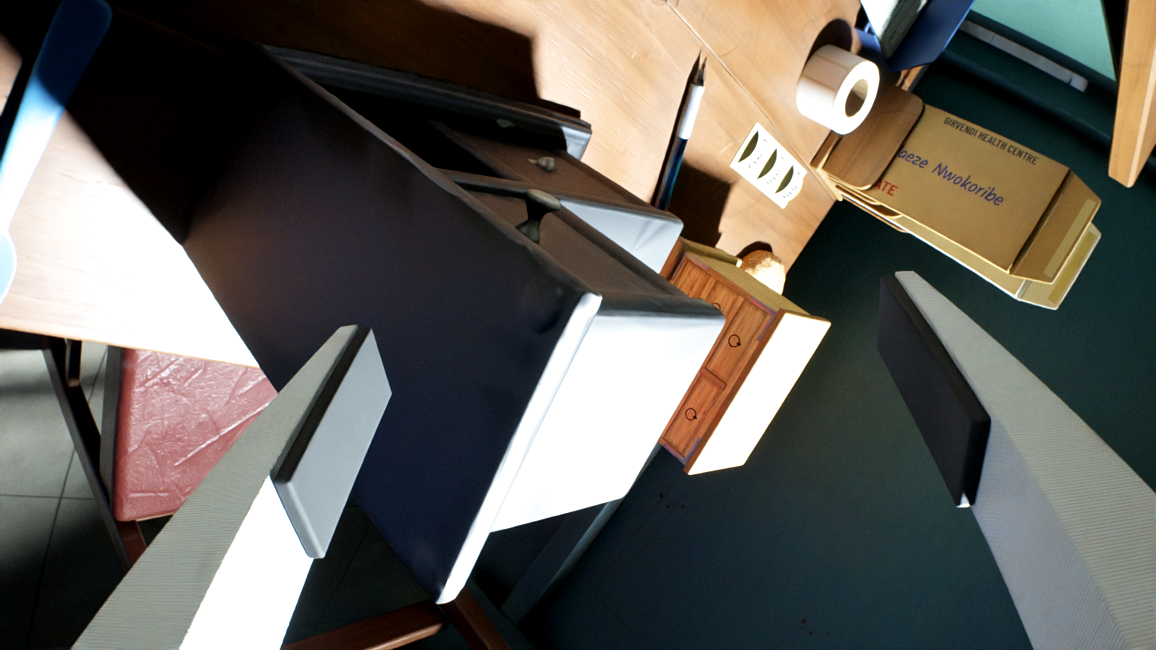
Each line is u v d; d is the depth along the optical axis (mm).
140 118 275
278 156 263
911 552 827
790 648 880
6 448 1010
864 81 597
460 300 205
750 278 626
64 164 261
